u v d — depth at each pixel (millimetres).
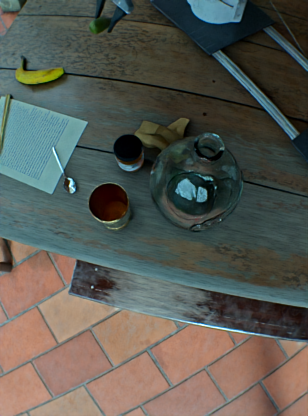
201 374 1326
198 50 837
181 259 690
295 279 670
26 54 853
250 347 1351
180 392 1305
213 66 821
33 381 1322
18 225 716
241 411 1267
